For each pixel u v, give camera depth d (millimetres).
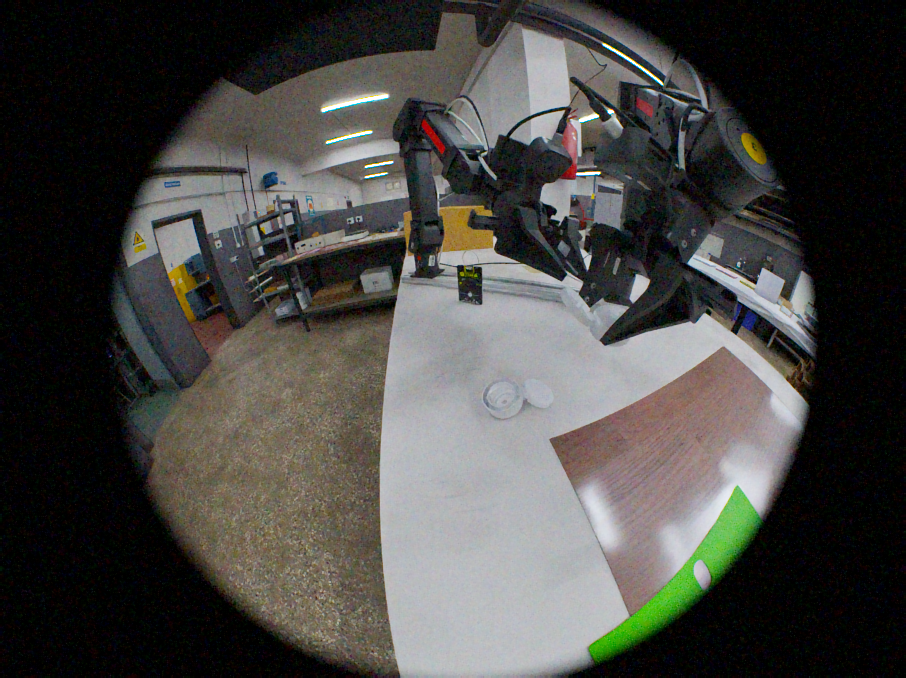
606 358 277
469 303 442
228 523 455
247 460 831
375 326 2148
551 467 163
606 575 74
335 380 1498
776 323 278
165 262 2239
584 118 2666
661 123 85
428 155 380
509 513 134
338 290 2228
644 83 945
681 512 88
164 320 948
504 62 1014
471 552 110
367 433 1127
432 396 245
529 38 635
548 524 121
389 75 1517
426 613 68
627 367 257
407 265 727
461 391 250
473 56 1275
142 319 649
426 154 377
